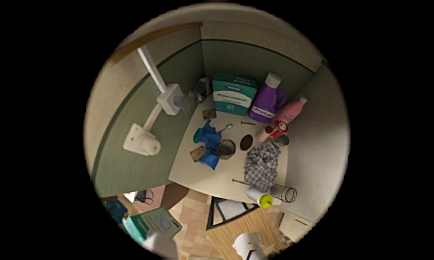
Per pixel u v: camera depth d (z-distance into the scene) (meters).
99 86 0.055
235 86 0.327
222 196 0.350
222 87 0.349
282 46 0.208
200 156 0.405
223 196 0.350
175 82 0.269
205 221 0.924
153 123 0.231
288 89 0.395
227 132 0.470
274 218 0.884
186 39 0.203
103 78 0.056
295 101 0.302
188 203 1.029
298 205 0.211
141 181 0.205
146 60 0.119
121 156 0.134
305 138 0.304
